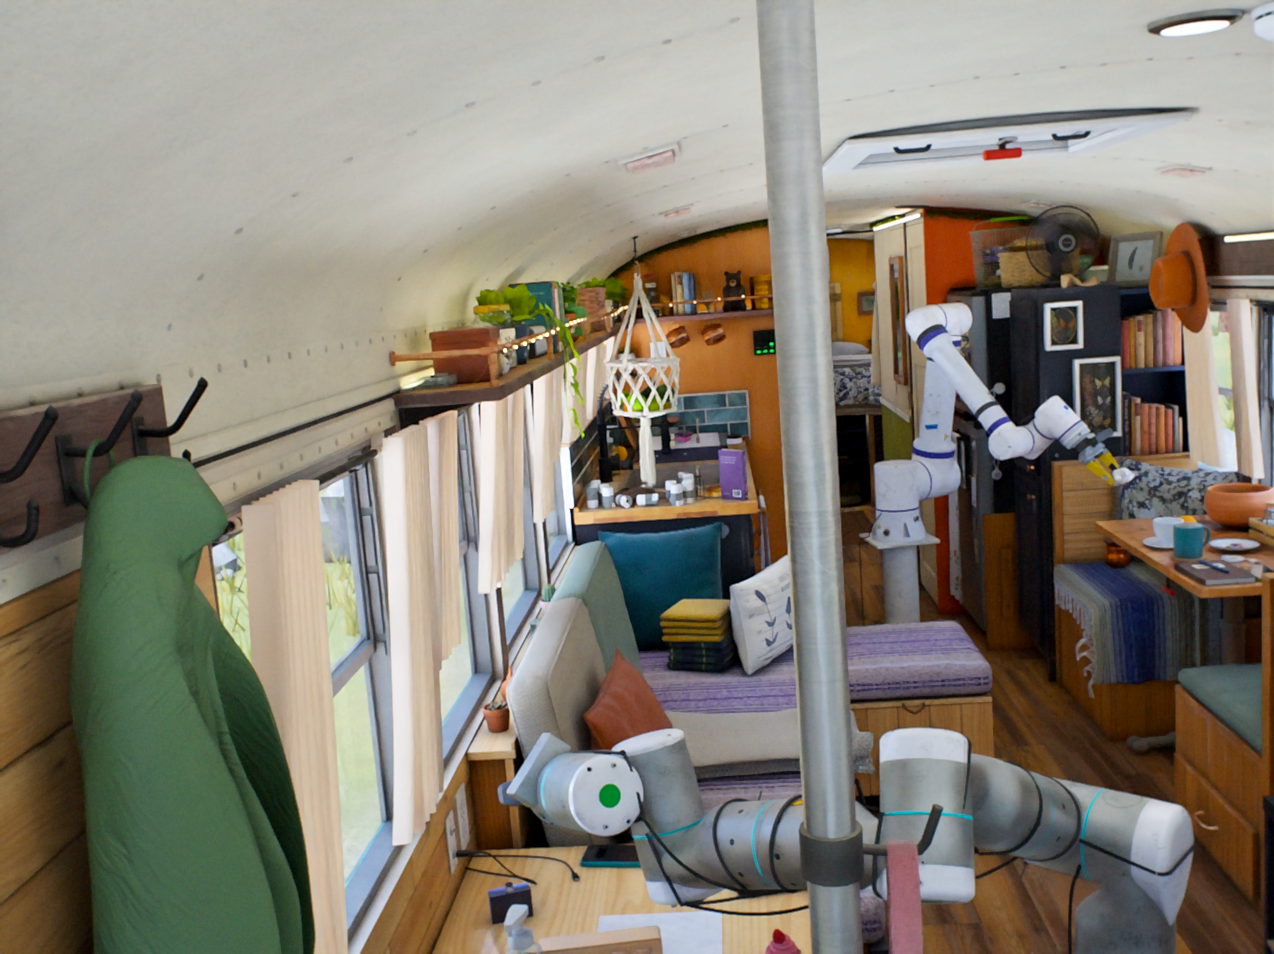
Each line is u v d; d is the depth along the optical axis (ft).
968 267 18.644
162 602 3.103
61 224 2.895
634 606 13.532
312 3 2.377
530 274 10.916
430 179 4.806
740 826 4.858
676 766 5.222
